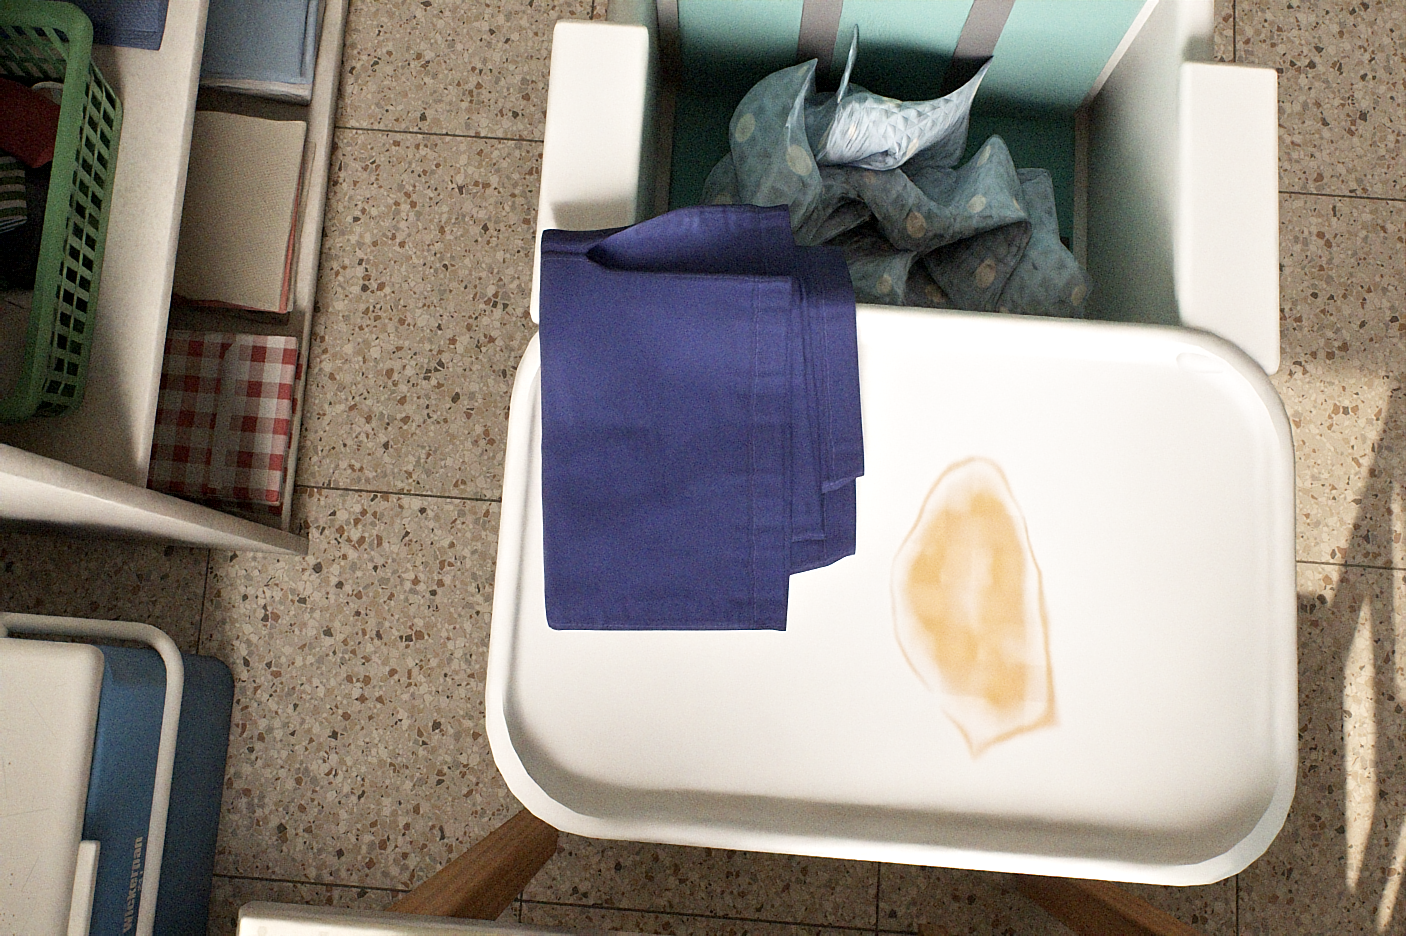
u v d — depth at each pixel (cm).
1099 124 80.7
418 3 144.9
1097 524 61.8
